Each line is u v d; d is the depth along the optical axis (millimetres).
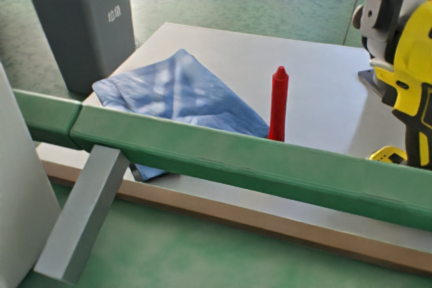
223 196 431
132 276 303
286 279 299
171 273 304
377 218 265
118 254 317
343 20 2407
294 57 638
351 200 253
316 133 504
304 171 260
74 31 1674
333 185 253
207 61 635
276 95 423
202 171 283
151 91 562
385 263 302
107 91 567
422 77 325
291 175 260
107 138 291
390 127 509
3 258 277
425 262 298
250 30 2342
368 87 574
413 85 343
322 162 261
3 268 278
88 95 1895
